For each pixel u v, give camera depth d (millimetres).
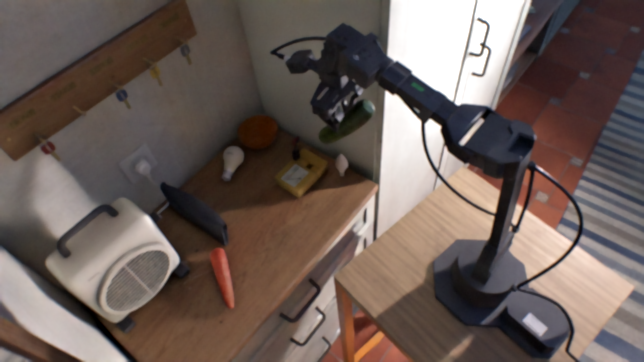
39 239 1000
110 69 921
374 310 977
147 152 1123
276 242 1141
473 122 701
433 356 910
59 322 743
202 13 1062
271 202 1216
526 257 1024
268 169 1286
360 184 1231
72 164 977
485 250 846
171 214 1216
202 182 1275
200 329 1020
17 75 798
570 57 2803
